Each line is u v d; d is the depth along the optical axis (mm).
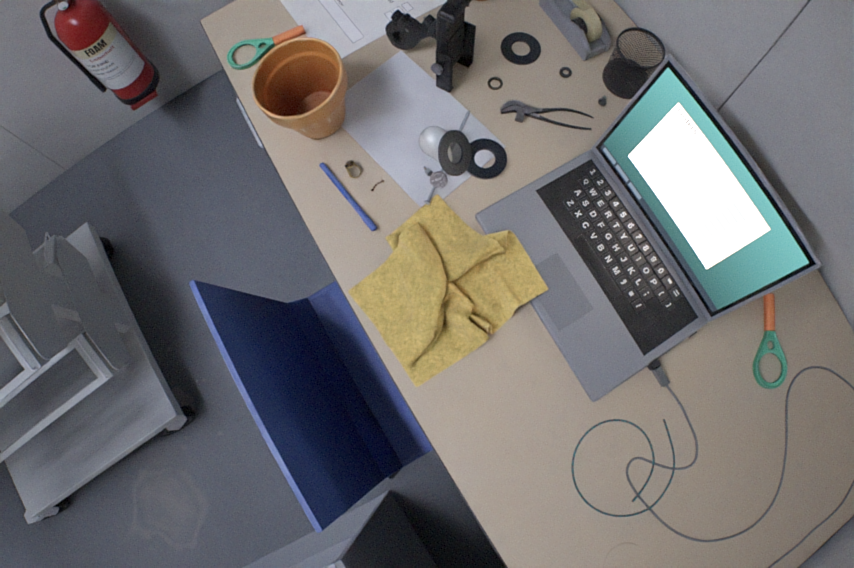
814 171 706
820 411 737
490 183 833
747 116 785
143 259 1593
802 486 713
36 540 1399
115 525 1412
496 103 864
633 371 749
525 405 759
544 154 841
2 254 916
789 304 776
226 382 1503
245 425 1474
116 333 1239
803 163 720
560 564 707
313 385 943
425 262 762
